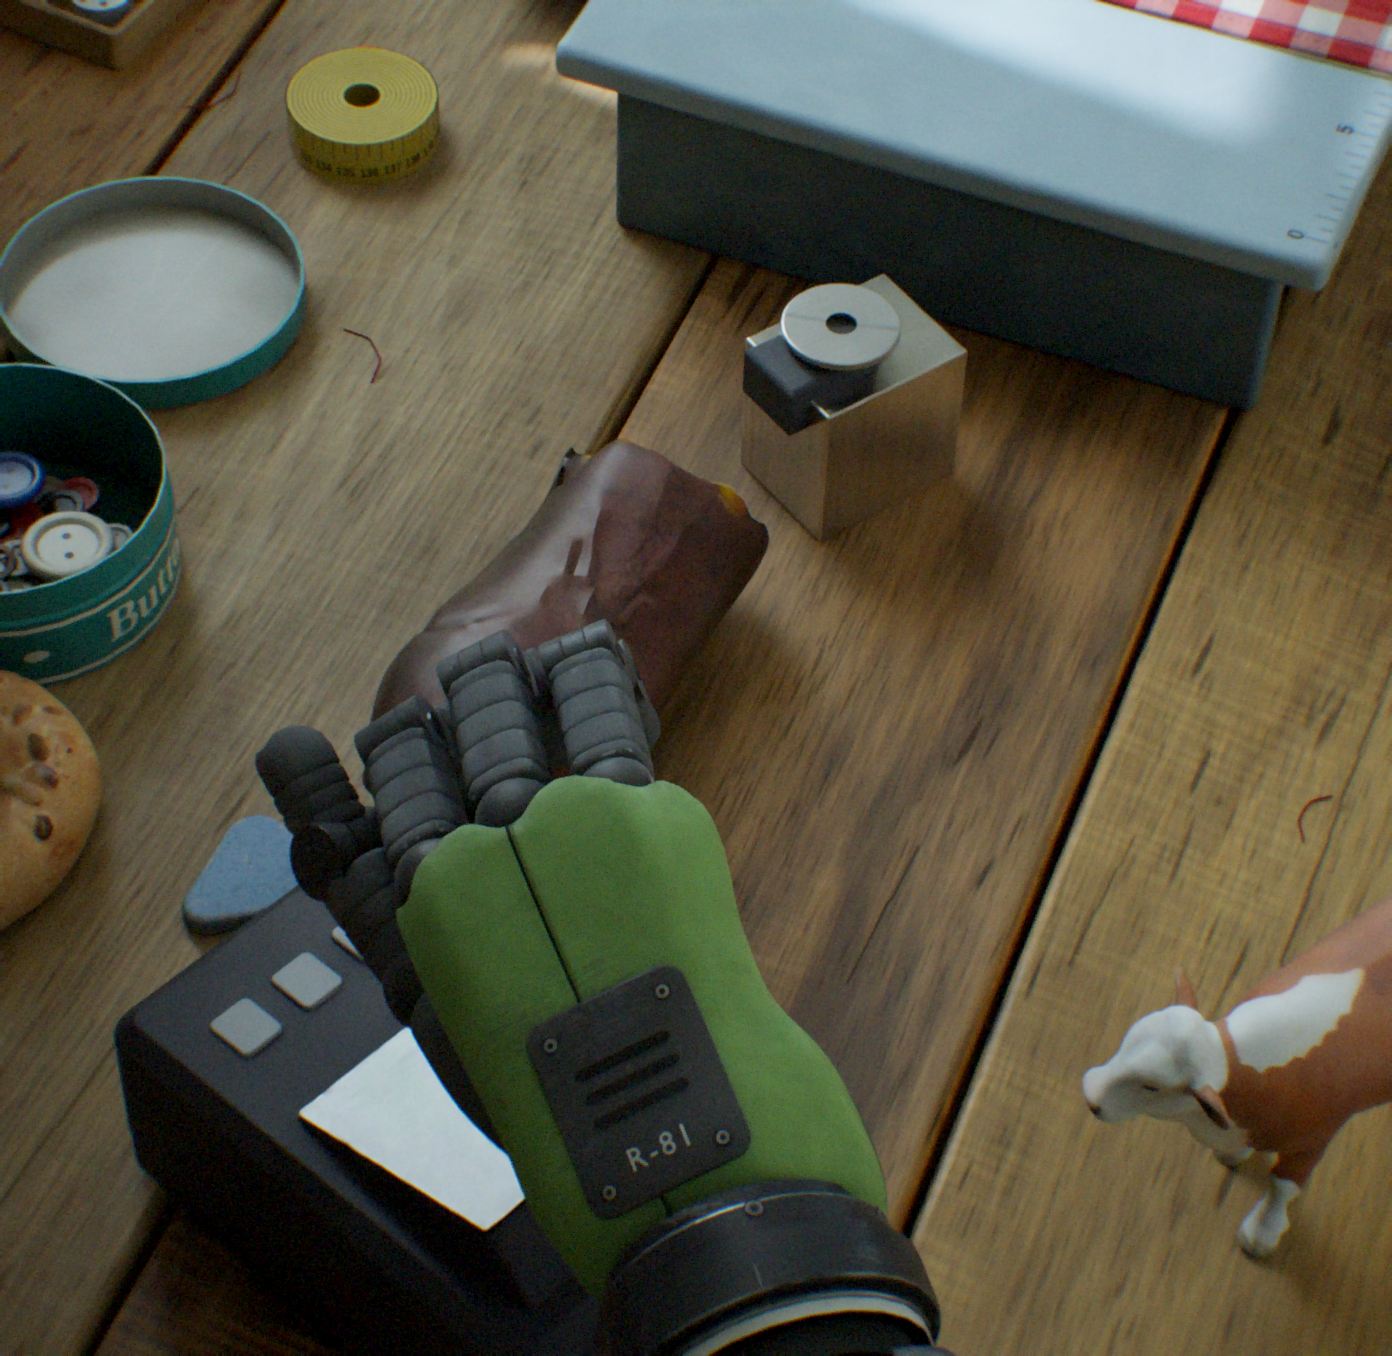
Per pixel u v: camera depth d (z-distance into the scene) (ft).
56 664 3.145
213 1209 2.720
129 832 3.059
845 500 3.293
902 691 3.189
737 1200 2.133
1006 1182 2.834
